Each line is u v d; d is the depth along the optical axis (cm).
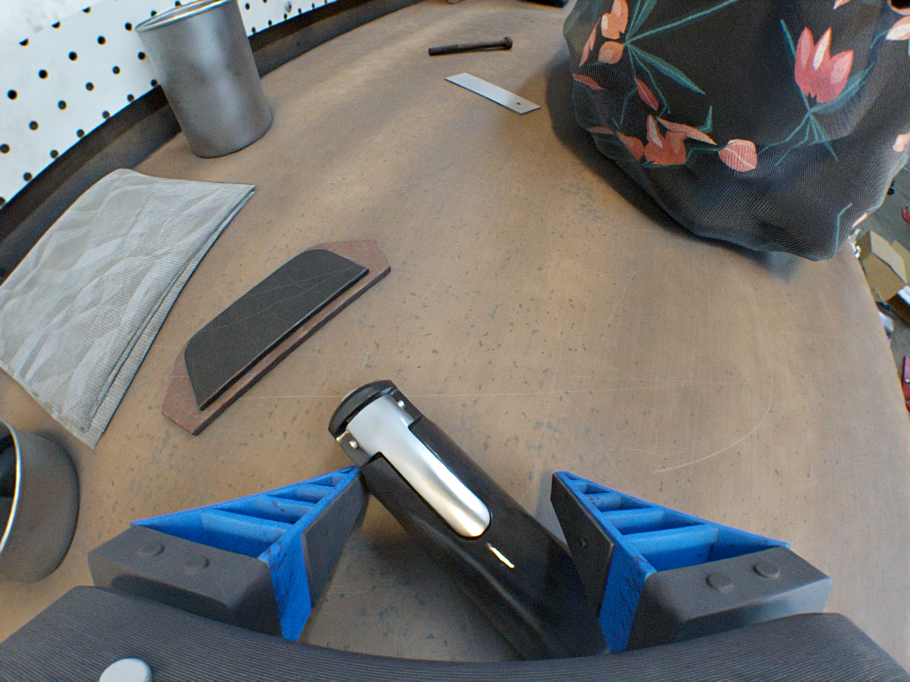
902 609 8.3
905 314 137.1
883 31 8.0
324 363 15.3
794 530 11.3
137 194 20.2
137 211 19.7
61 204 19.5
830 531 11.0
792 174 14.8
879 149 12.0
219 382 13.6
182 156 24.6
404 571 11.2
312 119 26.7
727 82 12.7
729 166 15.0
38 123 14.3
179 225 19.2
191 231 18.9
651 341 16.3
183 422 13.0
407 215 20.2
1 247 15.8
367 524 12.0
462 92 29.7
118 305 15.9
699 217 18.5
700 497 12.4
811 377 15.4
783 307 17.9
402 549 11.6
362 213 20.3
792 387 15.0
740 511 12.0
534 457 13.5
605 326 16.7
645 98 16.0
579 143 25.6
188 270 17.6
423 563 11.3
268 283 16.4
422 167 22.8
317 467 13.0
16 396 13.1
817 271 20.0
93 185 20.3
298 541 6.5
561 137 25.9
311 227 19.7
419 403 14.5
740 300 18.0
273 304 15.8
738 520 11.8
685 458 13.3
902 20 7.4
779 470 12.8
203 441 13.1
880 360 16.0
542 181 22.5
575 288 17.8
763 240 18.1
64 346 14.4
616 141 21.8
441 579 11.1
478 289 17.6
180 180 21.9
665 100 14.9
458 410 14.4
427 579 11.0
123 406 13.6
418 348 15.8
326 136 25.1
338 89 30.1
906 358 123.0
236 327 15.1
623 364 15.6
